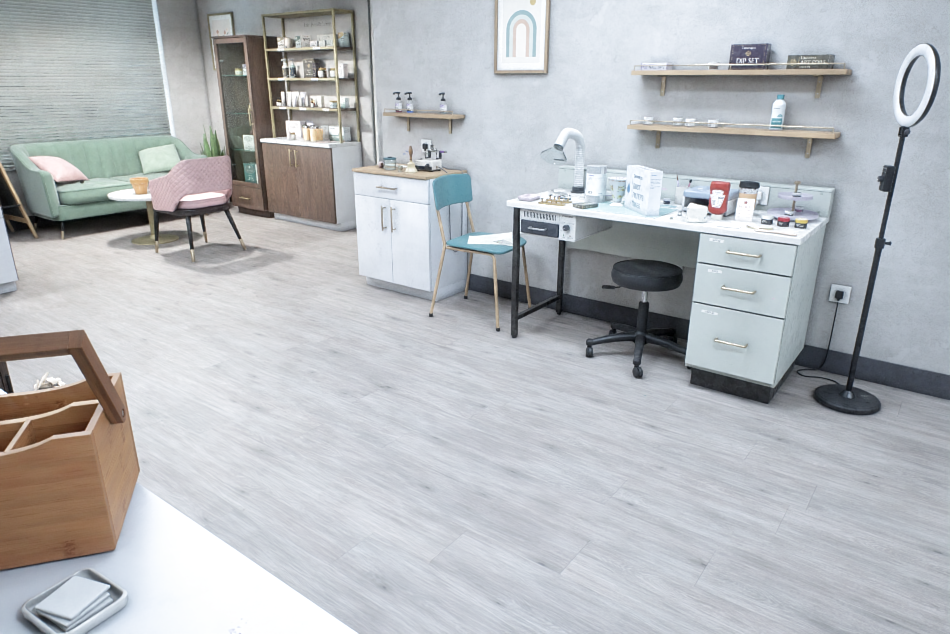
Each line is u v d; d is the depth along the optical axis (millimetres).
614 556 1960
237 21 6757
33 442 792
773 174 3127
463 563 1929
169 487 2284
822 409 2846
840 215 3003
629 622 1721
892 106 2778
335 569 1904
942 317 2871
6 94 5924
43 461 731
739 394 2955
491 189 4133
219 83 6558
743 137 3163
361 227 4368
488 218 4207
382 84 4443
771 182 3142
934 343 2915
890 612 1757
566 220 3212
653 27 3279
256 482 2314
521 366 3264
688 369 3238
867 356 3091
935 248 2820
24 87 6021
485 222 4230
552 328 3768
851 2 2768
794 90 2981
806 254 2787
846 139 2910
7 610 703
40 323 3815
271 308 4081
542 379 3123
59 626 674
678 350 3253
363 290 4438
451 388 3028
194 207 5088
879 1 2710
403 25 4206
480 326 3795
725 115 3186
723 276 2799
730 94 3147
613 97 3499
